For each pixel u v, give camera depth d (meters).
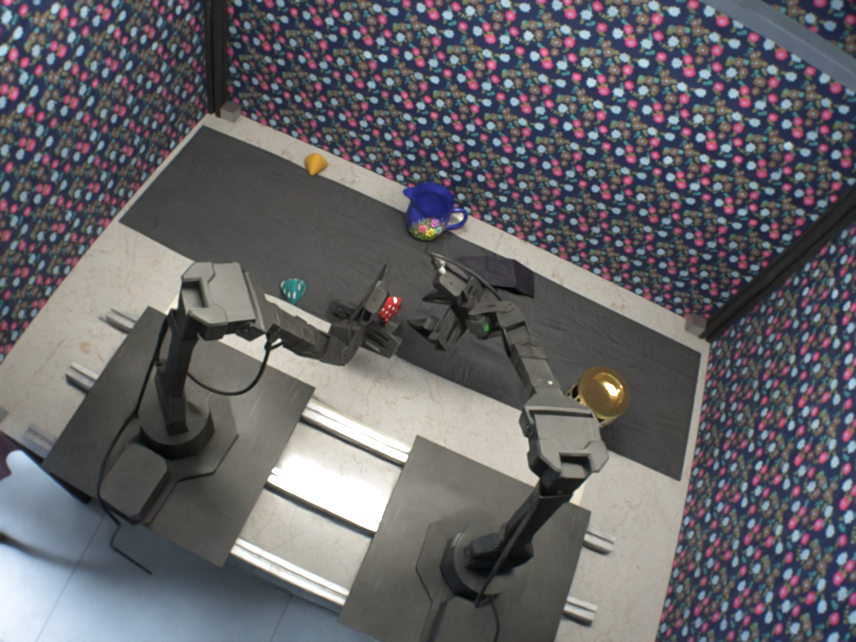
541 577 1.114
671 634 1.082
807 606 0.775
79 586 1.578
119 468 0.996
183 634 1.588
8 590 1.512
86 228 1.239
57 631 1.497
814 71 0.936
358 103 1.398
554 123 1.249
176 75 1.310
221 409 1.135
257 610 1.670
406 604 1.042
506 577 1.022
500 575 1.022
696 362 1.486
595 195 1.356
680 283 1.461
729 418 1.270
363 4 1.184
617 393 1.216
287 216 1.436
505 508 1.168
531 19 1.085
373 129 1.445
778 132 1.057
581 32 1.068
